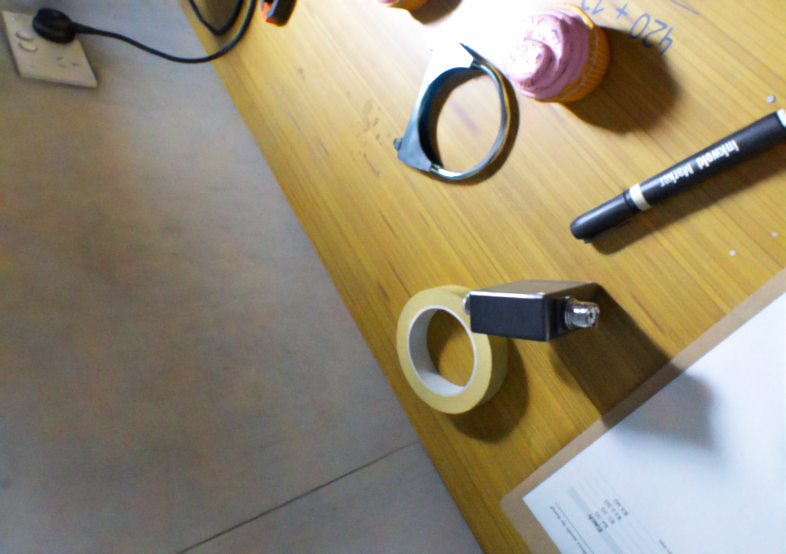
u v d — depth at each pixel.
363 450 0.470
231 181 0.611
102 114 0.572
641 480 0.348
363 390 0.514
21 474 0.330
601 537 0.373
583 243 0.365
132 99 0.614
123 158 0.546
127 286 0.453
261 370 0.469
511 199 0.404
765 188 0.284
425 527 0.452
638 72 0.326
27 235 0.435
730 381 0.303
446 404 0.445
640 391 0.343
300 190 0.615
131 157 0.553
